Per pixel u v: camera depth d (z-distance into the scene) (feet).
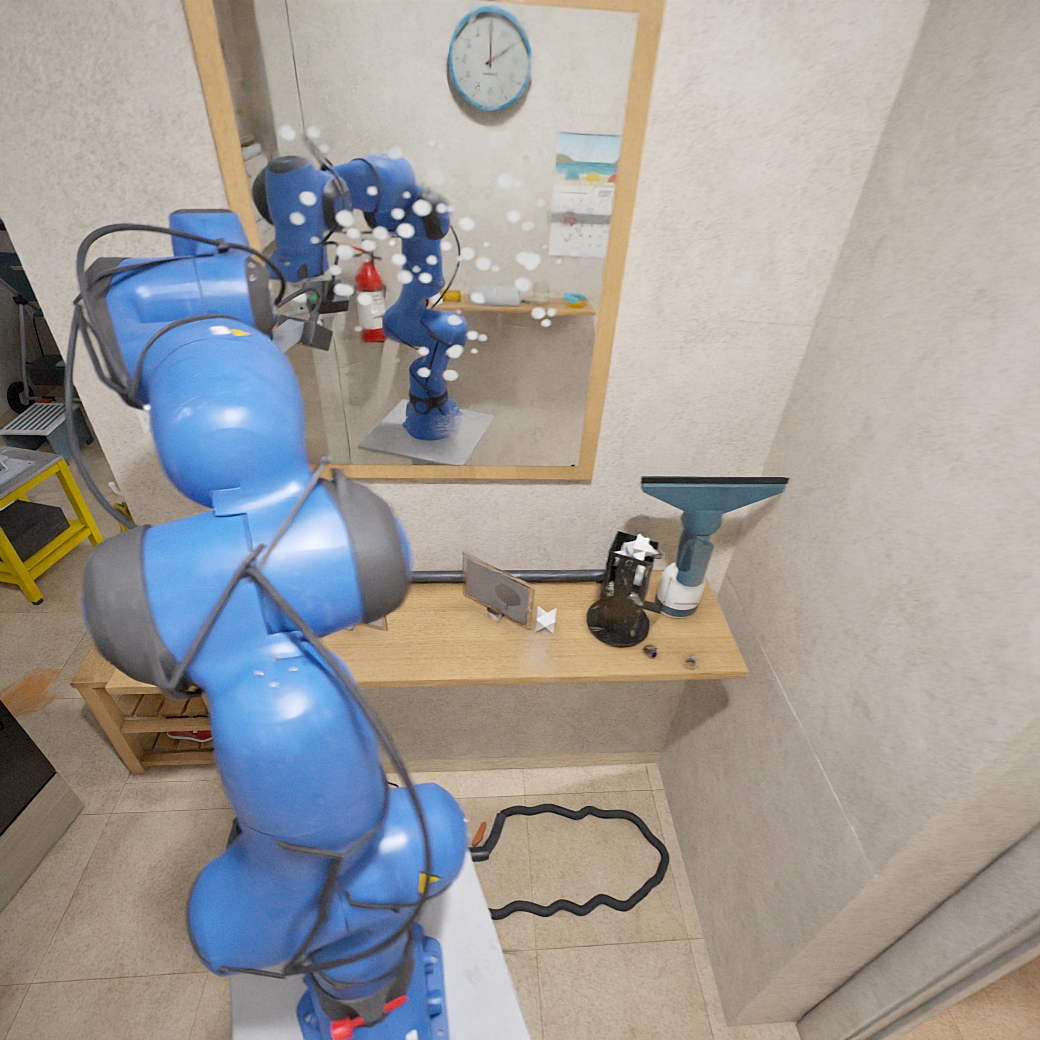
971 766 2.381
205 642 1.265
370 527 1.400
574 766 6.274
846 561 3.169
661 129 2.819
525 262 3.079
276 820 1.321
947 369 2.501
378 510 1.438
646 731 5.978
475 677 3.688
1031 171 2.127
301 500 1.360
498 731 5.786
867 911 3.239
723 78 2.715
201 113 2.653
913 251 2.692
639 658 3.880
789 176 2.983
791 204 3.063
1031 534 2.127
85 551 8.428
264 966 1.696
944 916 3.199
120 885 5.160
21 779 4.904
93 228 2.898
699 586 4.021
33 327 11.586
